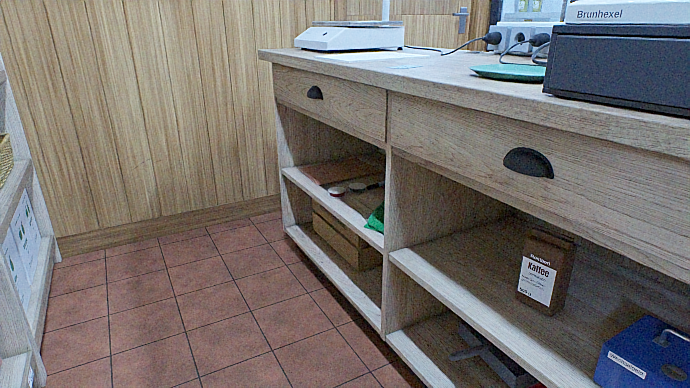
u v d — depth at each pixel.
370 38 1.557
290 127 1.888
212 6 1.971
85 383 1.320
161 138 2.054
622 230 0.618
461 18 2.729
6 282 1.166
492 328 0.929
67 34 1.749
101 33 1.803
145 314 1.626
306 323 1.571
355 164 1.936
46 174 1.876
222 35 2.033
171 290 1.769
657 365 0.708
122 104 1.927
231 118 2.183
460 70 1.008
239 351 1.441
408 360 1.247
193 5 1.933
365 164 1.935
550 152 0.697
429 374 1.197
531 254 0.955
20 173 1.616
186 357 1.418
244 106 2.195
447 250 1.241
